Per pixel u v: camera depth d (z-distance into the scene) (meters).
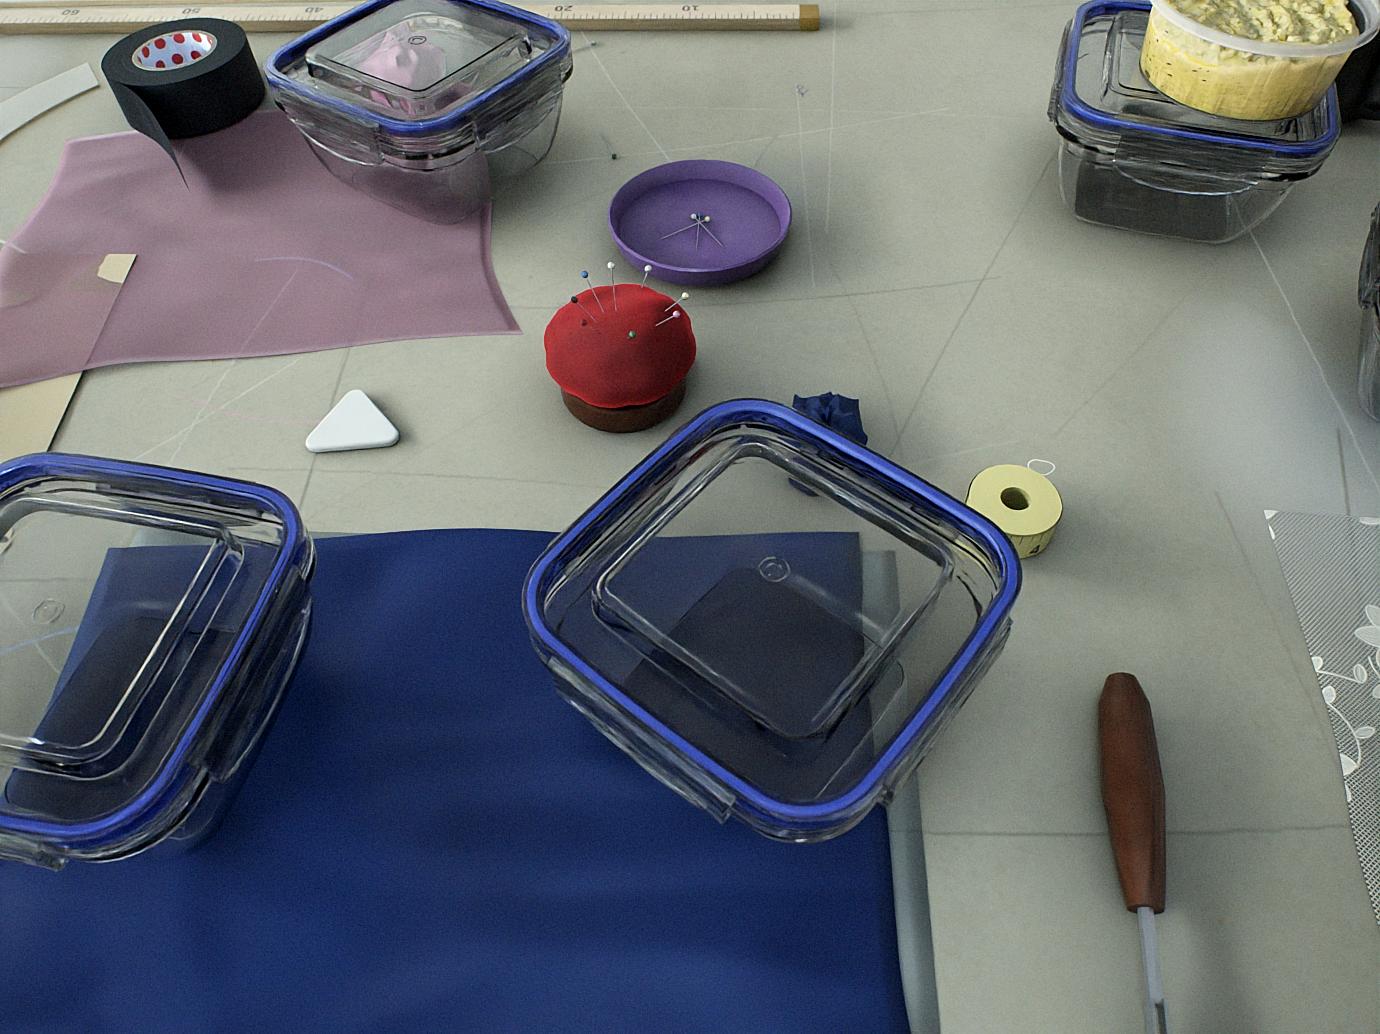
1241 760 0.412
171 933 0.377
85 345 0.575
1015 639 0.449
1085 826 0.397
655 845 0.395
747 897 0.382
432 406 0.543
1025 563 0.474
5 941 0.376
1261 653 0.442
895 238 0.624
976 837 0.395
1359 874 0.383
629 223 0.621
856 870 0.387
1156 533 0.483
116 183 0.676
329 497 0.506
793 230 0.630
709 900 0.381
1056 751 0.416
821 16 0.797
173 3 0.832
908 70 0.744
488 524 0.493
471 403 0.544
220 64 0.688
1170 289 0.590
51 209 0.659
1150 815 0.378
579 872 0.389
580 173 0.672
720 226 0.618
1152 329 0.570
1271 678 0.435
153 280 0.612
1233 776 0.408
